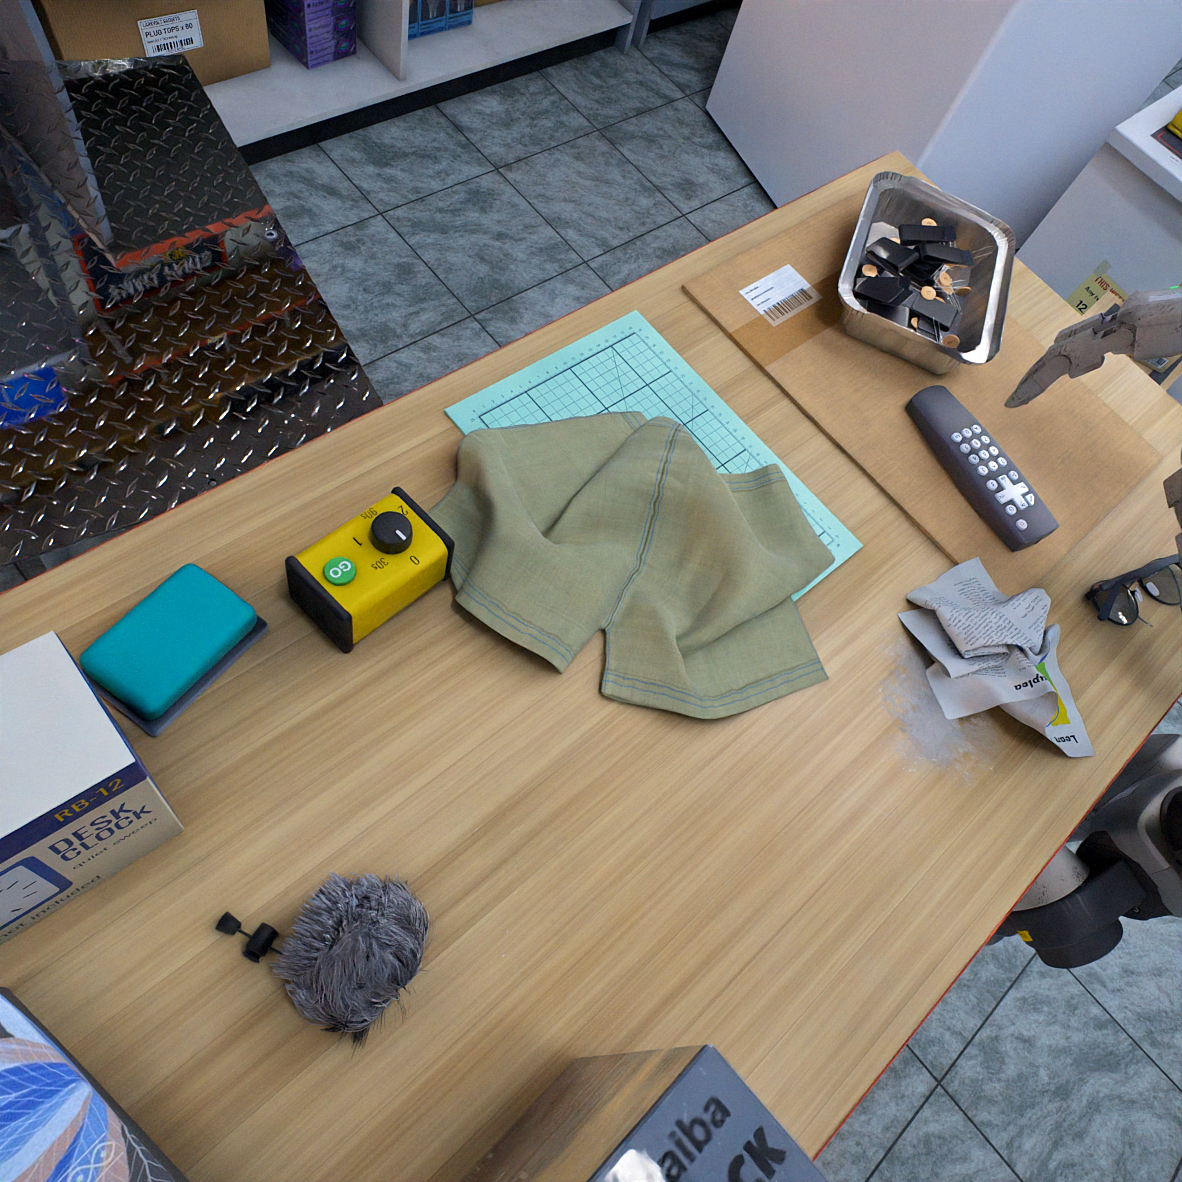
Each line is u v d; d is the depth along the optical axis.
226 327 1.360
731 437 0.807
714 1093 0.336
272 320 1.387
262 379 1.336
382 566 0.613
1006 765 0.724
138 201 1.428
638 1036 0.572
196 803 0.573
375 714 0.624
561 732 0.649
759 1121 0.336
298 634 0.637
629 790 0.642
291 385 1.343
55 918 0.528
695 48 2.650
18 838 0.426
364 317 1.935
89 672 0.565
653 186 2.338
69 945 0.524
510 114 2.333
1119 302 1.833
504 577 0.653
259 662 0.622
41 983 0.513
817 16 2.084
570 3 2.421
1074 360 0.701
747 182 2.432
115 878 0.544
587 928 0.594
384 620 0.642
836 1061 0.593
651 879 0.618
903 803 0.688
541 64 2.427
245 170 1.508
